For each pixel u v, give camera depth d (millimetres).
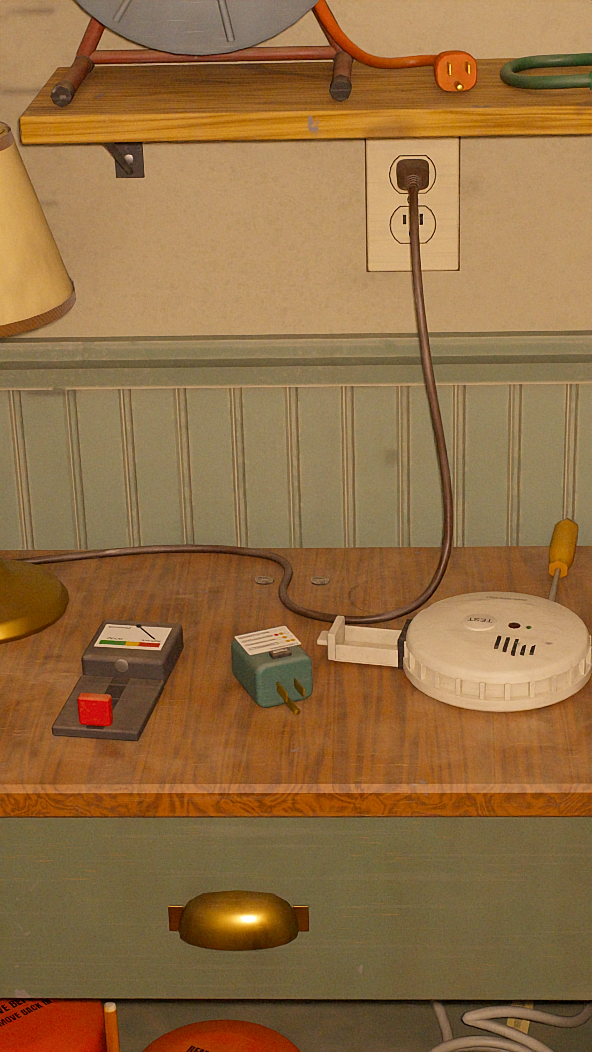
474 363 1550
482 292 1535
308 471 1601
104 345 1551
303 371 1560
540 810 1248
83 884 1290
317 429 1586
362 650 1385
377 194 1502
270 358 1548
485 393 1567
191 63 1472
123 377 1569
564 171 1494
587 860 1266
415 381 1561
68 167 1508
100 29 1431
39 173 1511
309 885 1283
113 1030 1504
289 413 1583
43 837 1276
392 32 1457
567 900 1279
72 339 1559
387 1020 1629
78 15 1461
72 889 1292
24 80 1483
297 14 1339
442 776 1255
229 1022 1574
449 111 1311
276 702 1339
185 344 1547
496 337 1536
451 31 1455
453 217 1506
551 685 1323
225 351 1547
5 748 1302
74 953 1313
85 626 1460
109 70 1458
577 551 1555
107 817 1267
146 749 1296
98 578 1534
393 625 1448
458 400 1571
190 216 1520
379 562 1546
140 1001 1660
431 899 1283
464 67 1340
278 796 1252
